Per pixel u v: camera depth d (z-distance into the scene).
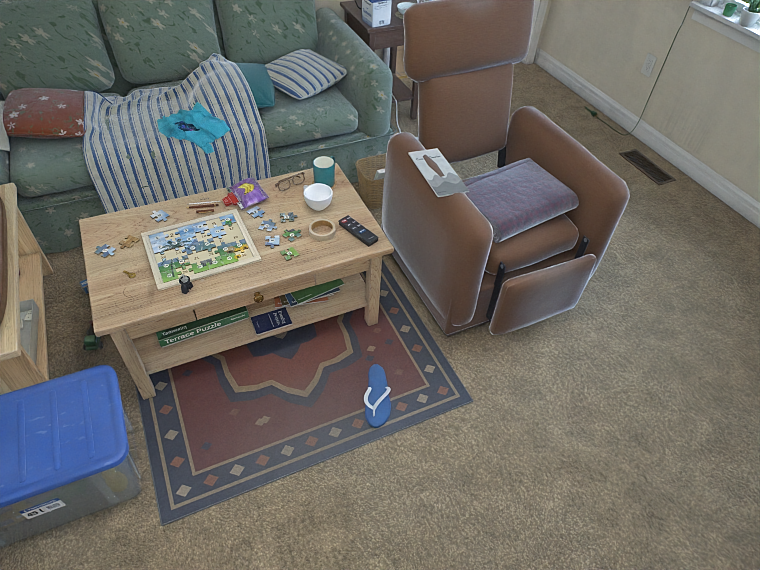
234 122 2.489
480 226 1.821
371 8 2.826
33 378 1.804
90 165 2.280
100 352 2.138
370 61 2.601
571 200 2.076
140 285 1.778
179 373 2.083
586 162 2.096
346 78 2.747
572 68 3.746
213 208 2.056
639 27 3.181
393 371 2.134
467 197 1.914
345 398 2.042
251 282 1.809
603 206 2.041
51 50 2.392
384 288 2.431
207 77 2.559
